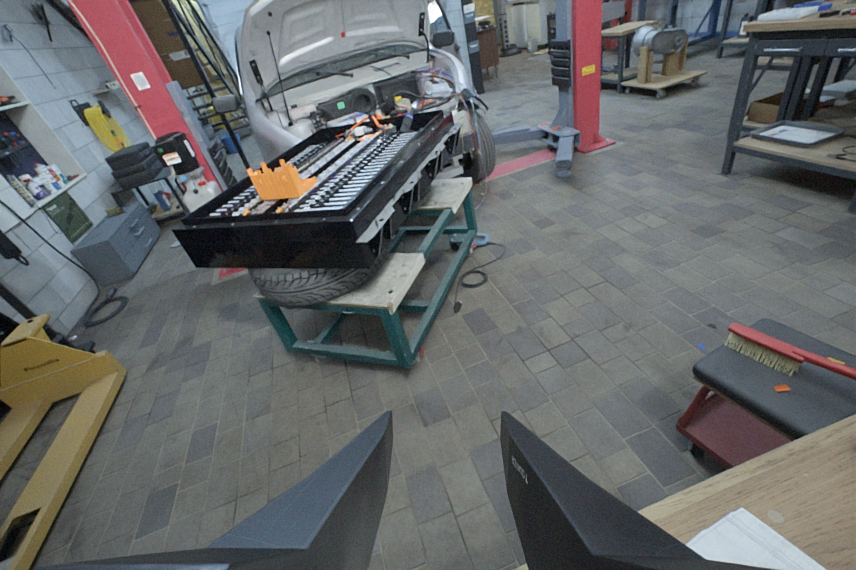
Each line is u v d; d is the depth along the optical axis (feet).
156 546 4.717
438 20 20.991
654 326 5.704
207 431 5.970
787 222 6.908
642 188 8.925
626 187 9.133
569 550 0.229
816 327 5.133
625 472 4.219
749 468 1.636
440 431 5.108
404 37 10.137
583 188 9.535
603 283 6.683
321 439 5.406
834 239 6.334
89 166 12.557
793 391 3.192
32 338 6.563
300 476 5.032
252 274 5.261
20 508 5.267
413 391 5.729
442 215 6.678
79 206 11.279
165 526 4.893
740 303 5.704
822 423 2.962
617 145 11.144
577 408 4.938
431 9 20.947
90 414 6.440
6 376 6.755
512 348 5.969
